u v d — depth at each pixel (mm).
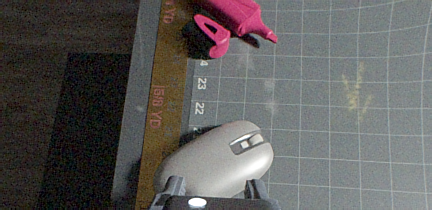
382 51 273
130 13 1429
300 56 278
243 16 269
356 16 282
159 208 148
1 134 1335
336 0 288
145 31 297
